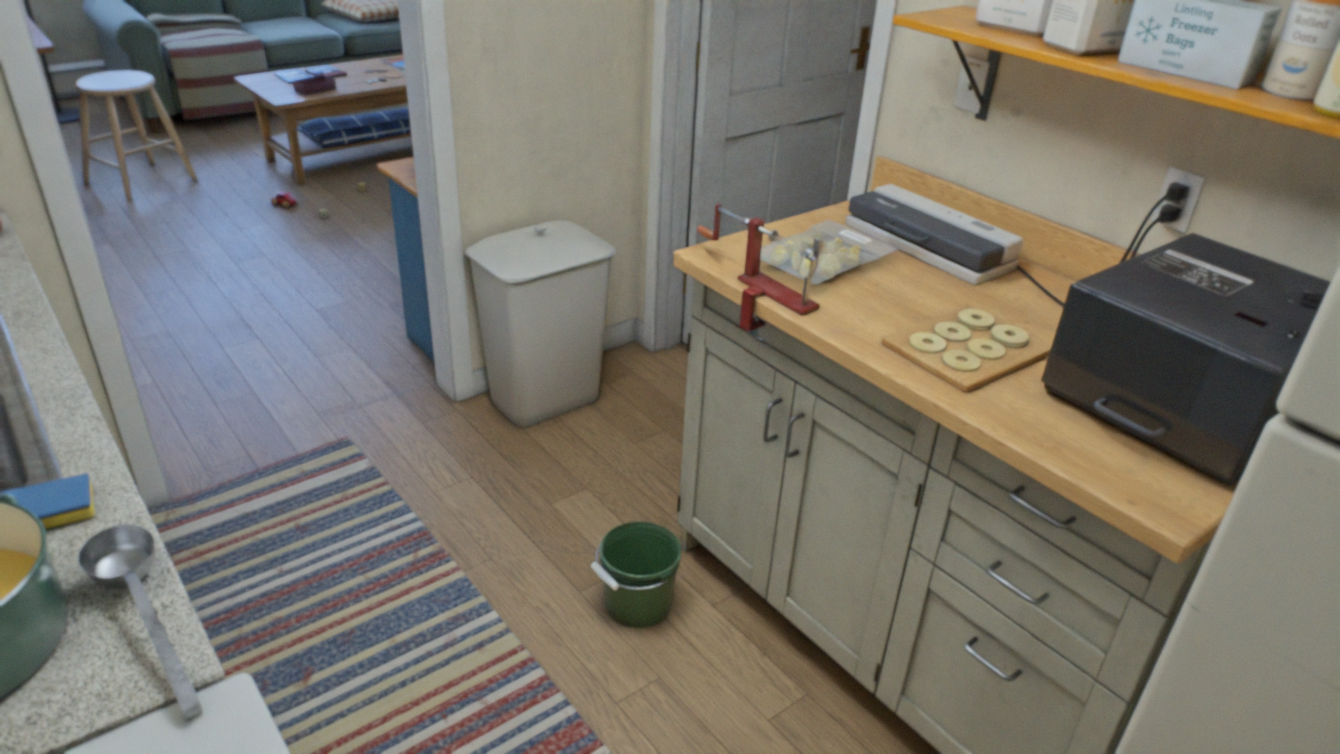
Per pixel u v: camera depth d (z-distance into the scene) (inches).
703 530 96.39
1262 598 46.54
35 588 40.93
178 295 146.26
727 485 91.00
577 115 117.03
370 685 85.39
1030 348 68.74
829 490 79.10
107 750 38.96
